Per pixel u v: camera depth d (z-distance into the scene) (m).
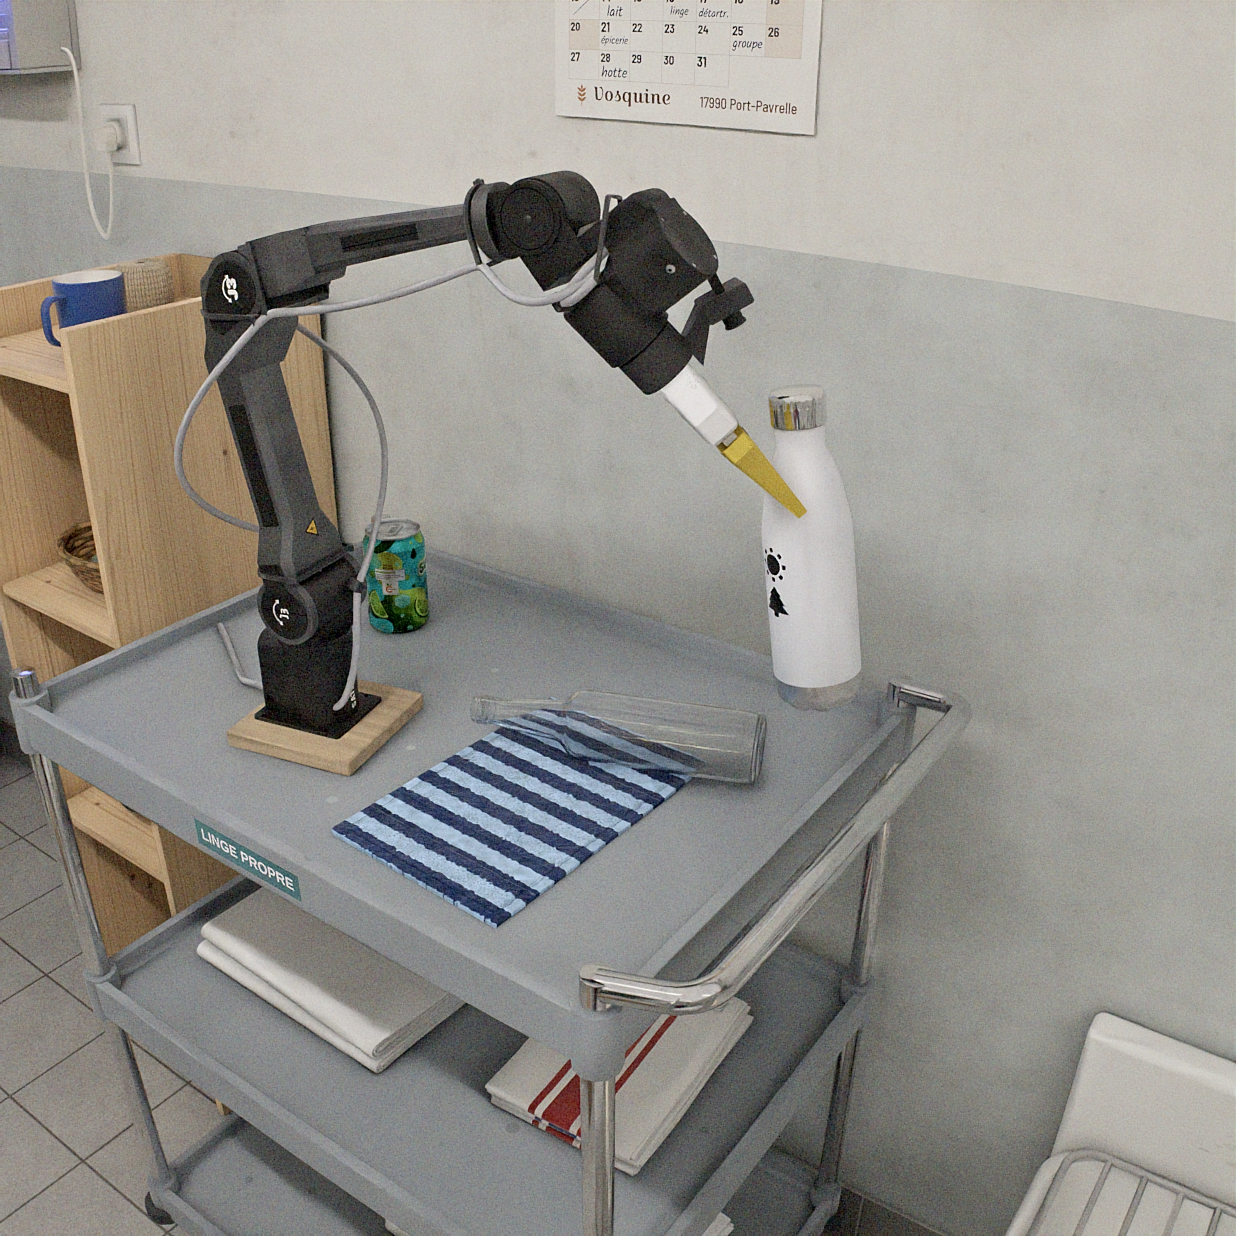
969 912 1.332
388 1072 1.240
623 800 1.065
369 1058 1.233
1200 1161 1.219
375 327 1.517
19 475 1.552
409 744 1.144
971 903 1.326
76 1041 1.915
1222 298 0.961
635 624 1.342
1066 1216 1.304
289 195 1.518
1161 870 1.180
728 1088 1.234
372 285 1.493
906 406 1.158
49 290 1.515
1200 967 1.193
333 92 1.414
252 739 1.115
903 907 1.382
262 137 1.508
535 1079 1.198
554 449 1.425
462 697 1.223
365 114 1.399
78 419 1.304
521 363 1.405
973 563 1.178
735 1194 1.524
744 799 1.077
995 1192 1.464
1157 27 0.910
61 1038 1.918
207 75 1.524
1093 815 1.202
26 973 2.048
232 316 0.959
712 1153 1.159
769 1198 1.519
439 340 1.464
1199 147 0.928
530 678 1.261
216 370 0.952
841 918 1.441
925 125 1.046
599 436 1.380
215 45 1.496
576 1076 1.203
